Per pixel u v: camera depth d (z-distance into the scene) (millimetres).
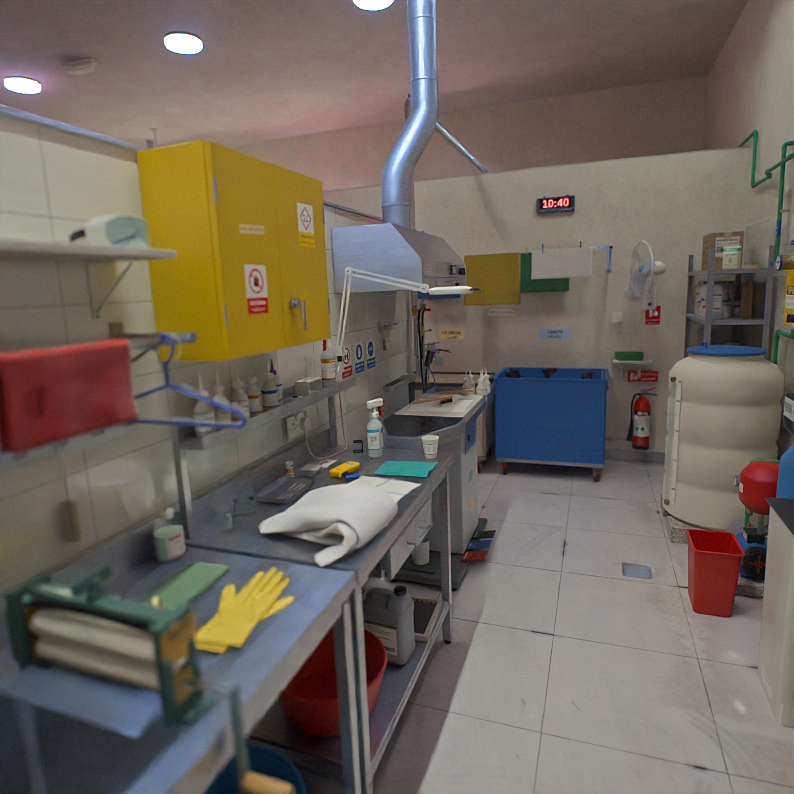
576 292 4801
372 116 6895
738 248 3671
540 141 6548
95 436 1343
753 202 4083
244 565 1438
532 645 2443
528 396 4469
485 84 5939
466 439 3131
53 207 1233
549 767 1811
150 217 1472
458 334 5232
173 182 1426
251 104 6269
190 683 901
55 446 1225
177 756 838
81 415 1045
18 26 4221
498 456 4649
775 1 3598
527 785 1748
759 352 3114
